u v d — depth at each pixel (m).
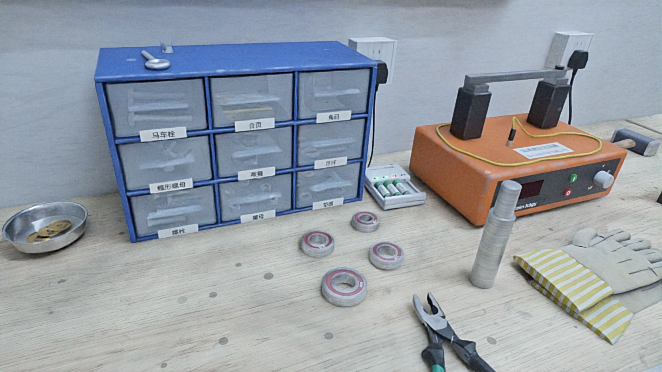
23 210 0.645
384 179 0.807
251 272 0.603
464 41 0.914
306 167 0.702
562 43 0.990
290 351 0.492
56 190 0.731
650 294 0.601
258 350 0.490
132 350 0.481
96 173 0.743
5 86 0.629
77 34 0.633
